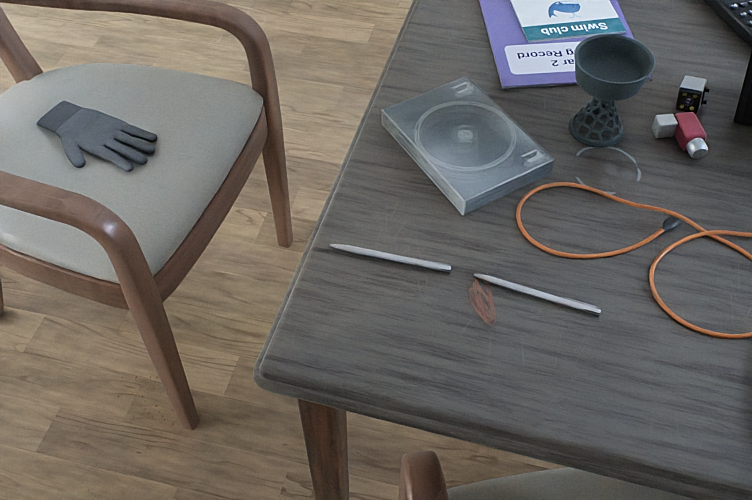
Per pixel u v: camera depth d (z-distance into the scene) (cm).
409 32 123.1
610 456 79.6
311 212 200.5
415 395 83.9
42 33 248.8
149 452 160.7
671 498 103.4
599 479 105.6
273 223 198.3
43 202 117.5
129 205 136.7
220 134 148.2
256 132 154.9
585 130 108.8
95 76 158.8
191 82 157.5
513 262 94.8
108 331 179.0
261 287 186.1
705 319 89.3
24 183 120.1
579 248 96.0
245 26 146.9
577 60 99.8
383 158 106.0
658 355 86.5
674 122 105.7
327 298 91.9
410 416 83.6
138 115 150.8
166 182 140.2
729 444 80.0
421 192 102.1
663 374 85.0
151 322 132.9
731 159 105.0
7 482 157.2
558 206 100.2
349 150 108.7
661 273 93.4
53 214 117.1
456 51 120.0
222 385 170.0
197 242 140.8
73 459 160.0
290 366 86.3
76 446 161.7
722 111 110.8
